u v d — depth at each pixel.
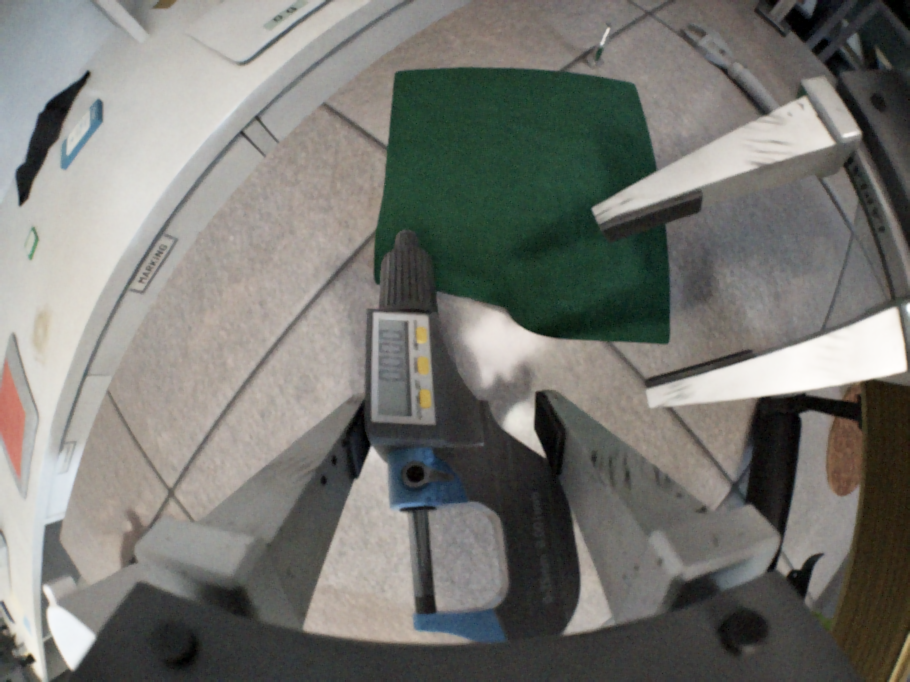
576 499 0.086
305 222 0.253
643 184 0.088
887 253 0.051
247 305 0.252
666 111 0.246
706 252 0.239
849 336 0.055
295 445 0.087
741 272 0.237
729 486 0.229
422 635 0.234
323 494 0.078
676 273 0.239
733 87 0.244
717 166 0.075
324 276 0.250
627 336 0.238
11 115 0.241
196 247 0.257
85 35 0.291
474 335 0.244
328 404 0.246
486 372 0.242
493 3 0.258
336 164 0.254
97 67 0.342
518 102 0.249
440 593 0.236
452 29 0.257
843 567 0.881
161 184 0.306
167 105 0.314
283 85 0.336
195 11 0.328
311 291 0.250
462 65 0.254
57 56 0.262
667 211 0.089
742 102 0.243
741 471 0.229
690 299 0.238
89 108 0.312
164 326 0.255
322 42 0.321
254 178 0.257
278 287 0.251
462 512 0.238
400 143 0.251
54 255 0.316
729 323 0.236
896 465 0.080
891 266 0.051
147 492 0.250
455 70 0.253
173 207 0.336
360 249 0.250
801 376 0.064
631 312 0.239
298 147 0.257
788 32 0.234
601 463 0.075
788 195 0.237
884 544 0.068
